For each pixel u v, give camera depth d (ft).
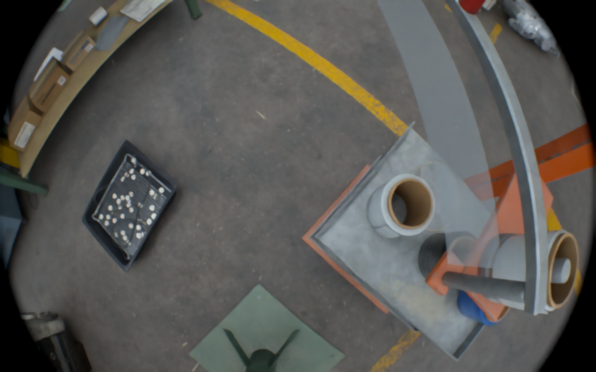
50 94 3.100
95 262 3.475
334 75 3.961
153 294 3.425
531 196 0.472
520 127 0.493
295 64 3.993
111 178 3.547
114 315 3.341
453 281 0.887
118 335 3.284
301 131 3.809
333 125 3.827
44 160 3.761
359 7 4.243
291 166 3.729
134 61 4.060
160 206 3.630
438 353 3.276
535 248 0.455
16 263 3.374
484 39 0.537
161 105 3.889
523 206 0.505
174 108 3.877
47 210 3.597
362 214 1.790
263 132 3.806
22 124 2.774
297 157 3.749
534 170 0.476
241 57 4.019
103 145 3.790
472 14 0.553
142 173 3.688
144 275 3.468
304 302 3.442
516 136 0.503
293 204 3.648
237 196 3.662
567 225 3.573
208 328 3.364
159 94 3.924
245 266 3.515
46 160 3.761
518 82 4.088
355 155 3.758
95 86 3.997
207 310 3.408
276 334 3.329
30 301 3.251
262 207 3.640
